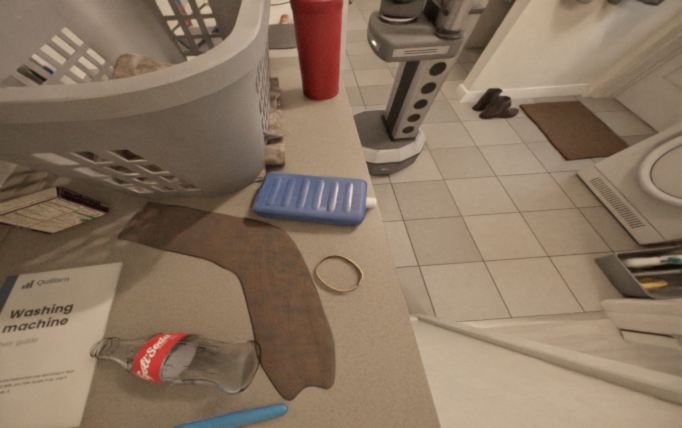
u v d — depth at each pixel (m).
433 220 1.297
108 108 0.135
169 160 0.234
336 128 0.444
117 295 0.293
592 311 1.037
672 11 1.300
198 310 0.281
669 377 0.275
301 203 0.317
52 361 0.255
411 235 1.253
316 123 0.453
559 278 1.115
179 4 0.759
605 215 1.283
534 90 1.767
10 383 0.246
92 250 0.326
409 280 1.130
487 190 1.391
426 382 0.239
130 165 0.241
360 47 2.334
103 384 0.245
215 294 0.290
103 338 0.267
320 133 0.438
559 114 1.714
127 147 0.204
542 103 1.775
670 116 1.531
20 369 0.252
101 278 0.302
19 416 0.231
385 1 0.760
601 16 1.299
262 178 0.377
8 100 0.127
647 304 0.900
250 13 0.178
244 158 0.293
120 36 0.421
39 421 0.229
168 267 0.310
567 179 1.417
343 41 1.330
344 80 2.038
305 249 0.318
